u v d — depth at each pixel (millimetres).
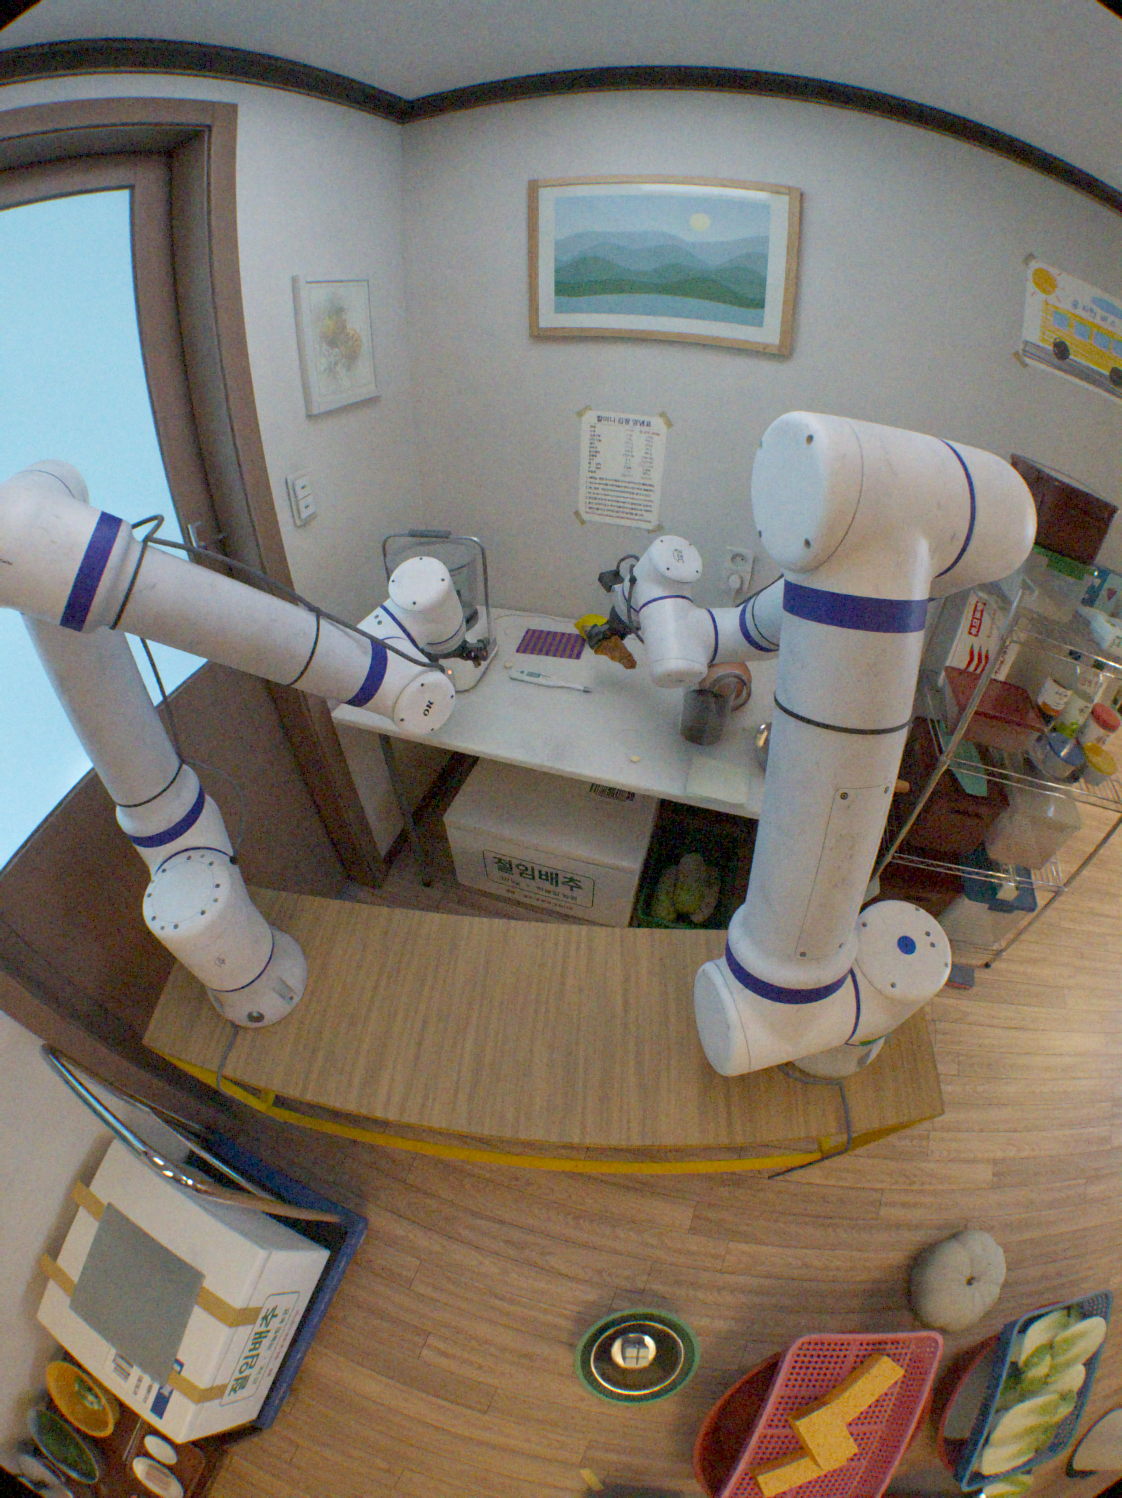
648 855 1839
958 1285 665
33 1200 456
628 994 879
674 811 2017
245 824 1250
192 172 438
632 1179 1105
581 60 523
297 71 391
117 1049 770
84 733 575
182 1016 785
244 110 401
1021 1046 1229
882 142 544
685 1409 610
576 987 889
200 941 645
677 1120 715
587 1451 524
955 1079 1201
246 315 712
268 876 1364
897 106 444
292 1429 467
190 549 496
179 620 491
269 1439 417
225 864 774
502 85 624
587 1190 1085
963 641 1163
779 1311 797
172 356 691
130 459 716
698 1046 805
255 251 648
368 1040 801
